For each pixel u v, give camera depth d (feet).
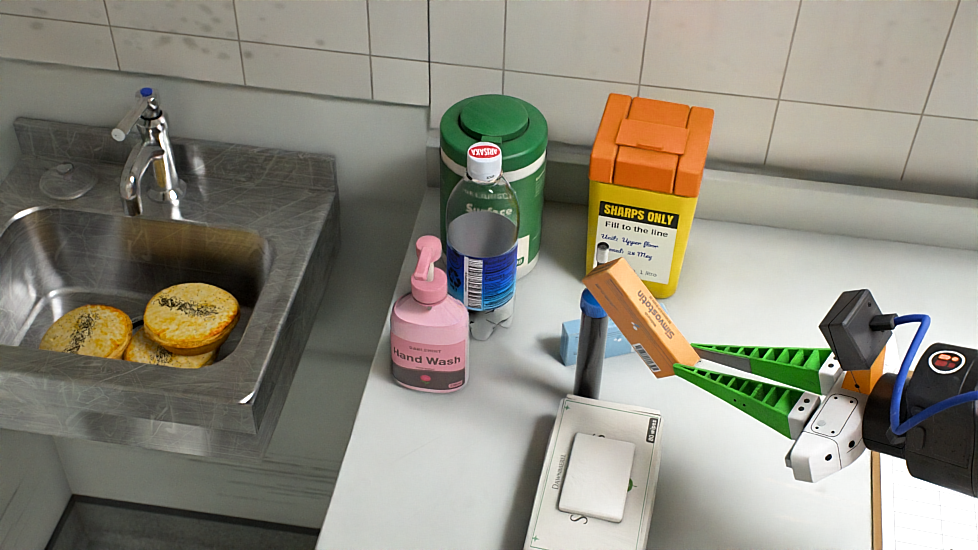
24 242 4.896
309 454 6.275
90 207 4.874
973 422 2.719
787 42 4.241
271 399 4.425
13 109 5.011
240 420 4.228
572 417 3.766
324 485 6.436
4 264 4.791
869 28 4.159
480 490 3.741
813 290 4.410
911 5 4.081
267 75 4.674
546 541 3.441
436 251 3.649
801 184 4.528
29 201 4.891
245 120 4.864
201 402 4.193
